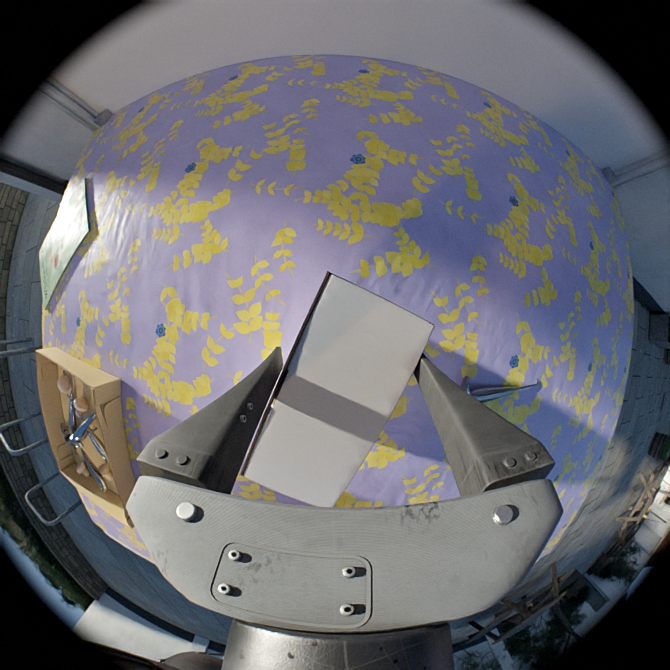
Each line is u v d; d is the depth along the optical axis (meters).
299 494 0.151
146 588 1.520
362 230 0.287
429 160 0.275
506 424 0.079
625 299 0.291
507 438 0.071
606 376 0.307
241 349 0.299
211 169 0.275
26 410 1.245
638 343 1.175
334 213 0.284
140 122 0.254
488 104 0.256
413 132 0.270
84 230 0.270
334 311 0.139
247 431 0.102
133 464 0.319
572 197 0.272
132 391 0.305
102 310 0.293
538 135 0.259
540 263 0.288
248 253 0.289
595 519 1.441
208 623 1.582
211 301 0.294
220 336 0.298
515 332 0.298
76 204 0.262
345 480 0.149
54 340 0.297
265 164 0.276
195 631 1.721
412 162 0.276
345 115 0.268
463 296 0.294
